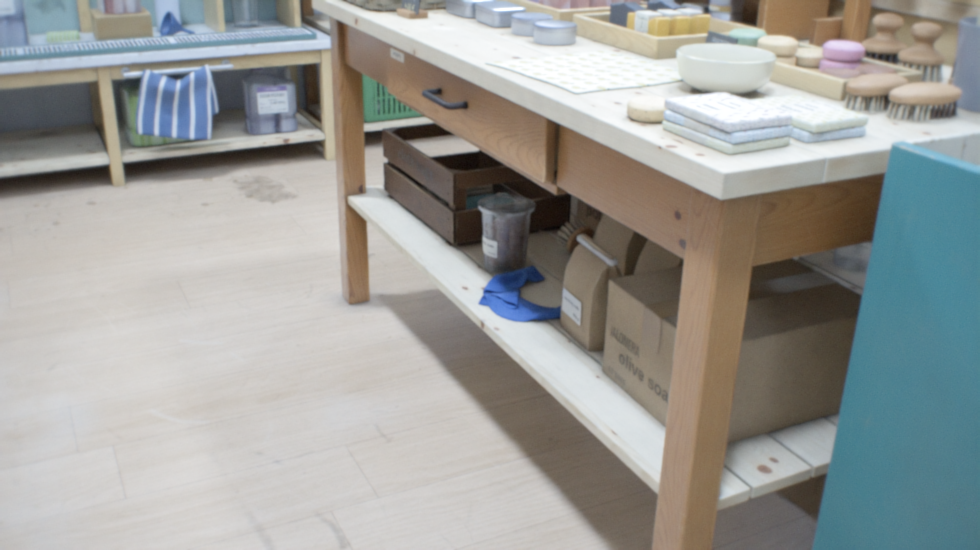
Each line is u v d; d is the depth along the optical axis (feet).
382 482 5.914
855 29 5.608
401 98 6.254
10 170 10.411
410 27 6.035
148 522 5.513
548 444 6.328
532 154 4.774
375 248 9.400
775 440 4.669
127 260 9.025
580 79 4.675
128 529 5.451
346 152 7.681
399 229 7.157
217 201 10.579
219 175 11.424
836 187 3.897
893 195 3.557
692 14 5.420
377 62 6.737
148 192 10.822
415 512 5.650
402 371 7.186
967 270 3.319
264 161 11.964
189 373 7.099
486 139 5.216
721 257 3.645
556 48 5.459
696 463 4.027
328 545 5.365
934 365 3.514
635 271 5.770
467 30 5.965
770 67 4.340
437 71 5.659
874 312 3.735
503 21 6.041
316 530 5.482
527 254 6.753
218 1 11.418
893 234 3.588
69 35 11.147
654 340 4.683
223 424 6.477
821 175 3.583
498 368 7.252
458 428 6.487
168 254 9.175
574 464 6.124
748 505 5.758
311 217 10.163
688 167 3.535
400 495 5.798
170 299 8.259
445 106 5.327
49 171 11.477
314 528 5.498
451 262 6.598
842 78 4.456
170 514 5.585
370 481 5.922
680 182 3.835
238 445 6.252
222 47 10.886
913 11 5.467
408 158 7.265
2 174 10.389
